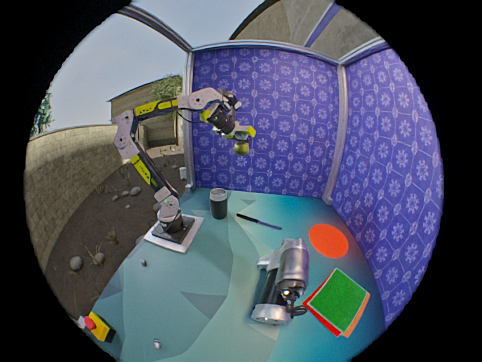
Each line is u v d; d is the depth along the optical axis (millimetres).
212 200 514
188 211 601
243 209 633
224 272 331
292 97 521
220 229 503
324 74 406
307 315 177
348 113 438
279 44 360
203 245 424
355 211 422
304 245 242
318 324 139
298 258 204
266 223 529
